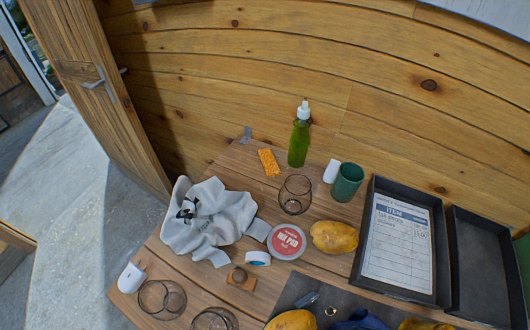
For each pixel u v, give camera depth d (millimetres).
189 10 475
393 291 377
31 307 759
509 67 229
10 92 2160
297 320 303
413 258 424
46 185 1469
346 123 529
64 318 773
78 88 836
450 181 463
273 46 467
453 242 411
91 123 1151
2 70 1912
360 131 523
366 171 607
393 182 542
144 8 522
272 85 556
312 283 410
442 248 407
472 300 327
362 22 334
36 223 1181
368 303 369
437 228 463
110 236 1191
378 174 590
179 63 644
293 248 442
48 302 811
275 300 387
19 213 1222
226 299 386
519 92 240
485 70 261
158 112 932
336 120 539
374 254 443
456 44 266
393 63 361
